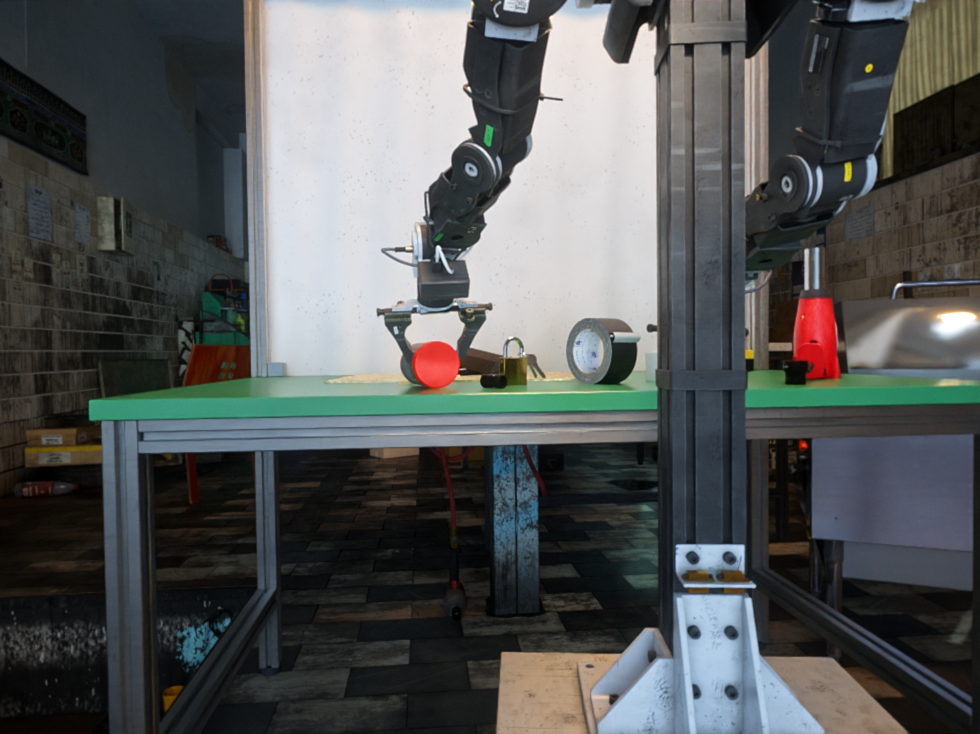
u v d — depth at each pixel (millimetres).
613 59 609
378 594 2165
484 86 650
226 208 8564
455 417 899
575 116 1730
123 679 877
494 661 1688
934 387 946
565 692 641
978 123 3565
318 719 1430
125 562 878
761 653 1715
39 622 2172
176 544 2764
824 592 2136
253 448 878
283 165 1659
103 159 5033
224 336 6414
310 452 5290
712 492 540
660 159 583
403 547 2683
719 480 539
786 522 2712
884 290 4174
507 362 1077
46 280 4212
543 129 1719
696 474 540
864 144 631
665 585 573
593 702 593
